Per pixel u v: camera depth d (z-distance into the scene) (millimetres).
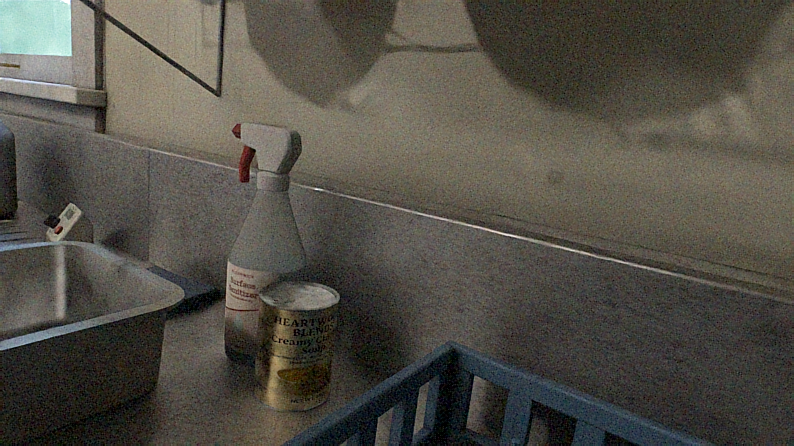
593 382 434
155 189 832
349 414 326
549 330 452
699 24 404
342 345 610
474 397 506
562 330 445
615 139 450
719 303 372
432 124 561
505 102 508
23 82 1099
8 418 385
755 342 362
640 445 359
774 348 355
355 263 584
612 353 422
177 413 464
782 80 377
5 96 1283
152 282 513
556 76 475
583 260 428
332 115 649
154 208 840
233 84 762
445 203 561
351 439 346
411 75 571
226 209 721
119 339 443
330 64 642
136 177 865
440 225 510
